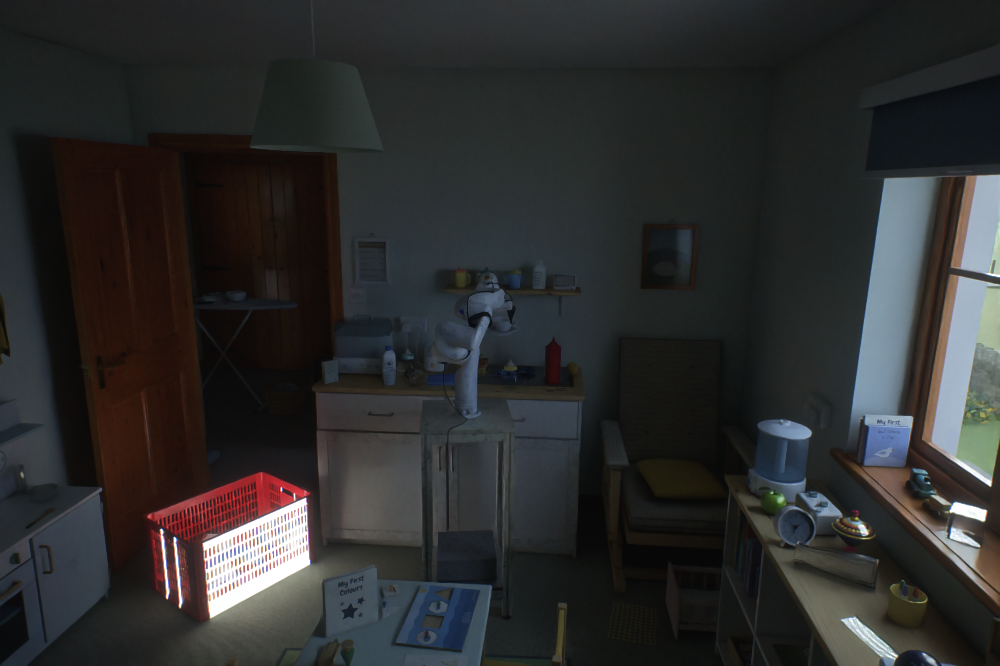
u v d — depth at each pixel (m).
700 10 2.214
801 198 2.823
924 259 2.168
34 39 2.882
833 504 2.289
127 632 2.748
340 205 3.531
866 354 2.249
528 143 3.390
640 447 3.440
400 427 3.207
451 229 3.516
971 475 1.952
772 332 3.133
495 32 2.557
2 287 2.743
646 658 2.625
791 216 2.933
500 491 3.087
